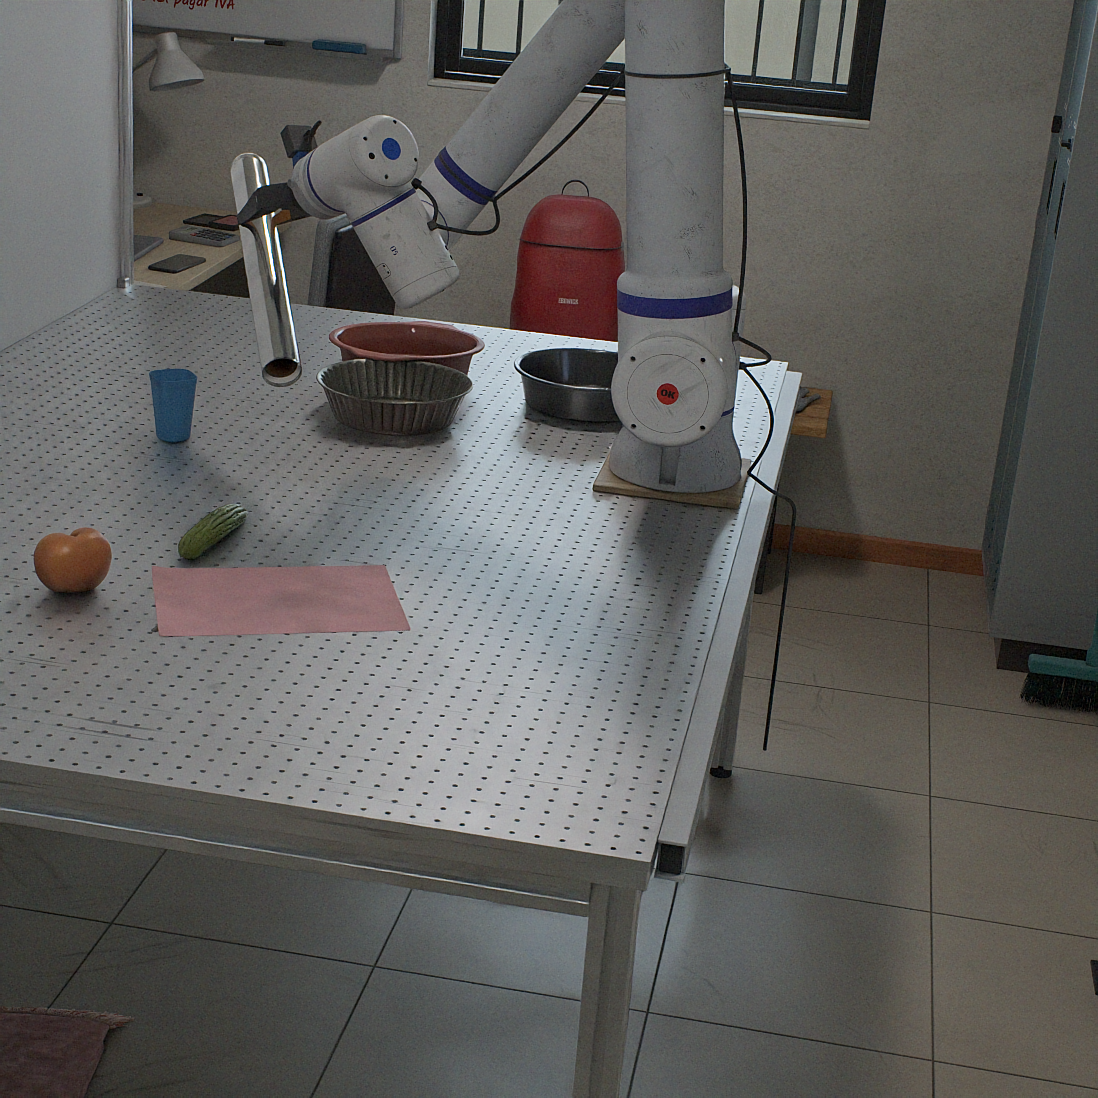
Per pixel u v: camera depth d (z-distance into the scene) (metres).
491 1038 3.002
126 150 3.682
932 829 3.733
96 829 1.975
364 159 2.580
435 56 4.893
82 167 3.530
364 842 1.910
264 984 3.093
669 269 2.579
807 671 4.384
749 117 4.752
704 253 2.582
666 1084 2.926
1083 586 4.360
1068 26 4.542
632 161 2.564
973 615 4.772
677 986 3.171
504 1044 2.990
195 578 2.428
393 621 2.347
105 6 3.537
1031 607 4.399
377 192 2.624
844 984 3.213
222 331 3.521
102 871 3.374
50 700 2.085
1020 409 4.437
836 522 5.062
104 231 3.668
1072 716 4.263
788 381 3.495
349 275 4.376
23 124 3.269
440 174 2.757
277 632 2.292
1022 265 4.749
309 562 2.507
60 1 3.349
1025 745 4.109
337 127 4.938
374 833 1.904
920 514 5.014
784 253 4.843
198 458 2.857
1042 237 4.478
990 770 3.987
